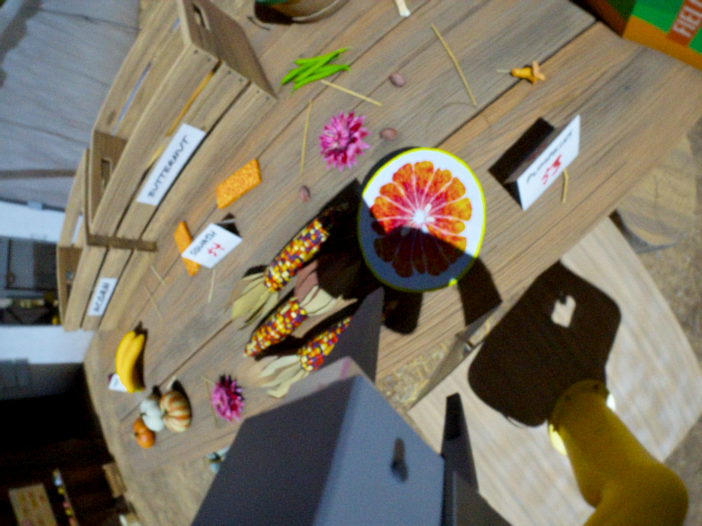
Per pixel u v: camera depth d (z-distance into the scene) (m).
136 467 0.837
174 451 0.678
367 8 0.457
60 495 2.222
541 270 0.319
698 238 0.630
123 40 3.176
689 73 0.179
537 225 0.324
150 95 0.641
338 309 0.452
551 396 0.384
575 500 0.328
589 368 0.356
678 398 0.249
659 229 0.453
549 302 0.401
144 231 0.641
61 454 2.599
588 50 0.277
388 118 0.429
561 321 0.389
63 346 3.071
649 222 0.470
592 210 0.286
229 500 0.066
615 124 0.265
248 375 0.460
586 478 0.206
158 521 2.517
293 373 0.433
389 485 0.062
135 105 0.635
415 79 0.410
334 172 0.469
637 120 0.245
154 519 2.575
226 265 0.578
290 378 0.430
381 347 0.416
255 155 0.557
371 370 0.111
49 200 1.574
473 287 0.361
